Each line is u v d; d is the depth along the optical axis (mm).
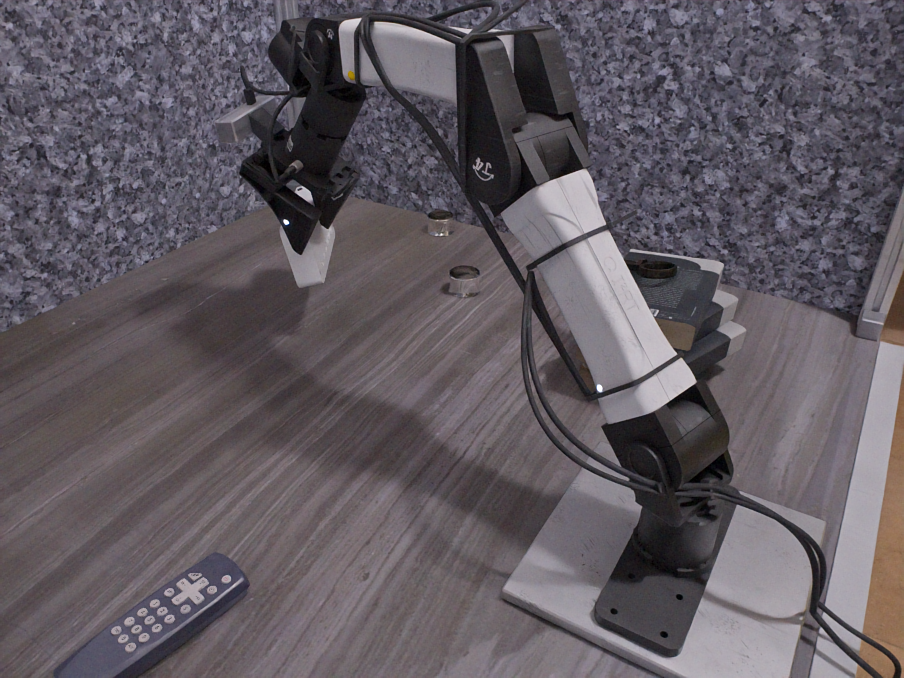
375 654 573
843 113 894
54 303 1044
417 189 1296
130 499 720
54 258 1025
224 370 906
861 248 954
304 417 825
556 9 1020
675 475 555
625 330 564
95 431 809
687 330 747
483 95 549
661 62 978
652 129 1026
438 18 733
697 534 581
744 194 1001
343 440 791
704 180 1021
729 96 953
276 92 801
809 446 772
